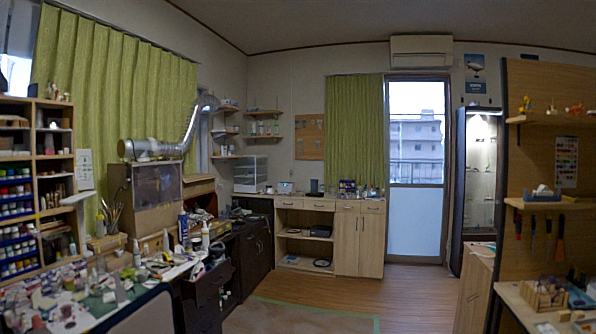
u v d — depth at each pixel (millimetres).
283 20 2582
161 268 1206
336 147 3182
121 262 1199
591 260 793
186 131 1962
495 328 930
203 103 2165
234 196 3177
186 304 1279
